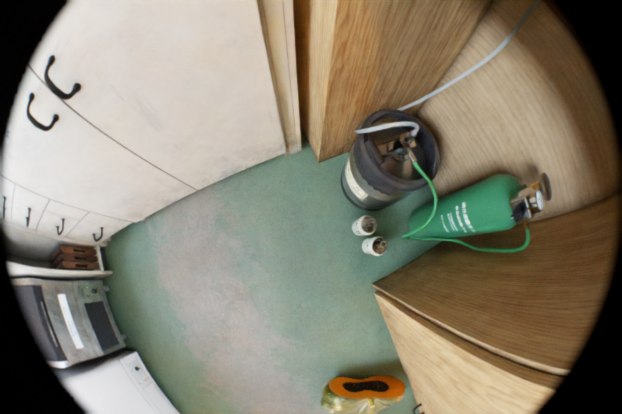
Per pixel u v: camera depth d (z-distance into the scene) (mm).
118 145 288
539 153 238
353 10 207
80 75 98
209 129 428
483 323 177
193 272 681
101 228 497
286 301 668
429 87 504
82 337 230
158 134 345
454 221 452
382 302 540
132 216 585
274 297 671
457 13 204
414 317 339
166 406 374
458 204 435
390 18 230
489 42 234
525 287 161
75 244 437
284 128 606
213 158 550
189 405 472
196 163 529
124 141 292
